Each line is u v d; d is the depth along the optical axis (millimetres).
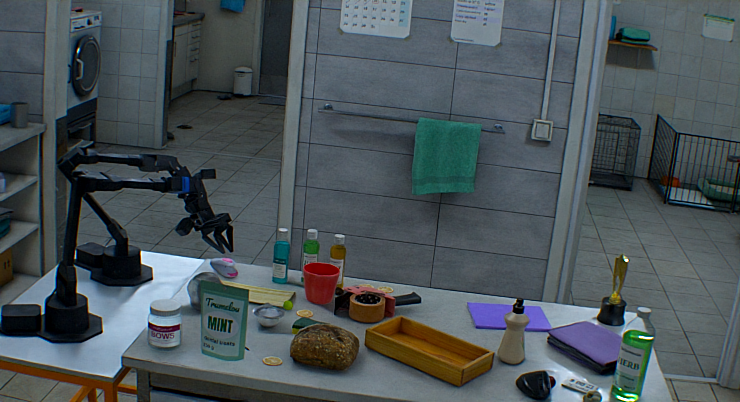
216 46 10131
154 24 7170
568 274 4069
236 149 7686
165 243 5303
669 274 5611
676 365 4295
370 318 2522
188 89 10153
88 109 7100
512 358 2346
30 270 4304
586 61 3734
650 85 7911
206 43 10134
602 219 6683
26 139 3899
